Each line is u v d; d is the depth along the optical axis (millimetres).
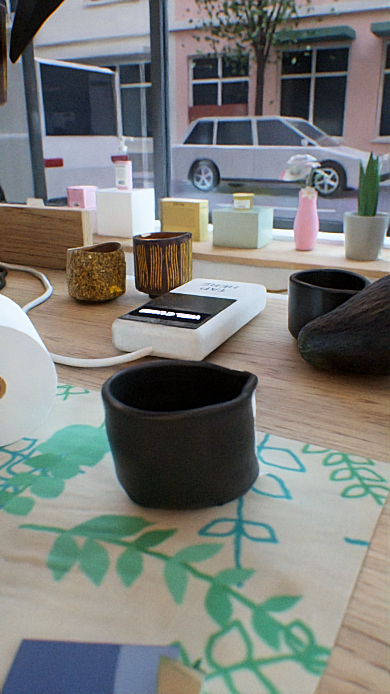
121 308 580
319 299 442
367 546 238
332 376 411
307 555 233
